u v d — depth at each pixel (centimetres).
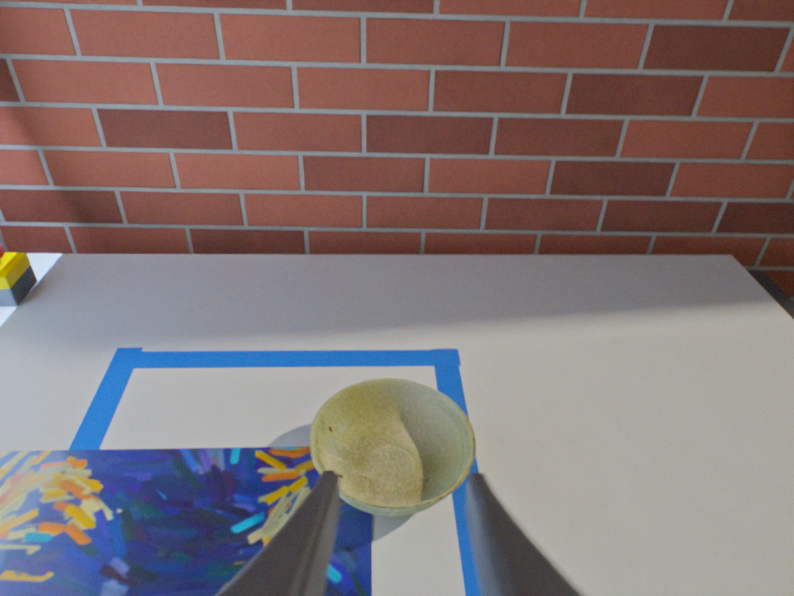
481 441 69.9
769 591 56.1
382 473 64.0
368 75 96.5
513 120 101.2
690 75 97.3
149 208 110.0
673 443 70.5
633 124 102.0
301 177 106.8
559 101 99.5
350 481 62.5
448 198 109.7
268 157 104.5
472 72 96.5
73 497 62.2
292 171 106.1
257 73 96.1
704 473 67.1
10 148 102.9
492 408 74.3
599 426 72.4
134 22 91.4
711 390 78.0
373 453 66.0
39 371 77.6
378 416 69.1
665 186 108.9
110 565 56.3
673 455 69.0
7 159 104.1
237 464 66.2
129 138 102.1
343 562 57.1
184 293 92.6
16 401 73.2
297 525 13.3
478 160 105.4
